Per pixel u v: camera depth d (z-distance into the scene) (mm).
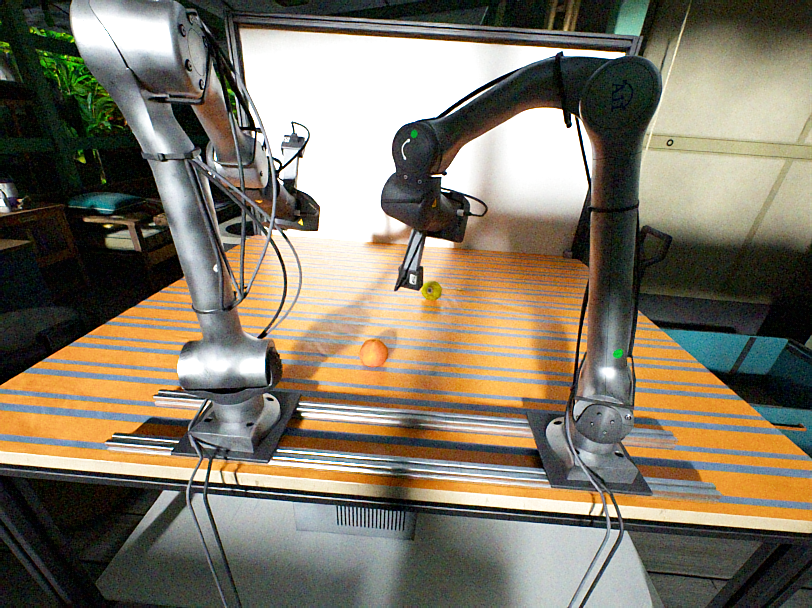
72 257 2354
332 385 634
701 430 589
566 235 1399
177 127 320
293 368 671
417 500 488
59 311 1377
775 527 462
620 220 363
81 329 1299
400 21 1094
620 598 819
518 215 1373
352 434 536
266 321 823
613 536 948
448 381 665
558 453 481
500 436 550
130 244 2456
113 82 274
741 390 1568
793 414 1081
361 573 833
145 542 864
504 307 969
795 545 513
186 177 325
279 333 779
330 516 878
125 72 270
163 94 315
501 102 380
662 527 489
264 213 374
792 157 1450
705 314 1796
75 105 2665
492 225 1396
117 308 2339
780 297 1720
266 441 482
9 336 1195
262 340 467
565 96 365
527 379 685
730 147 1450
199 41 294
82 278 2422
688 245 1648
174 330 764
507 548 904
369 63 1173
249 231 2384
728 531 488
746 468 523
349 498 498
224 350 429
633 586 843
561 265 1328
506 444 537
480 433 553
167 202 333
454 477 470
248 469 471
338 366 685
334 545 885
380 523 879
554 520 493
